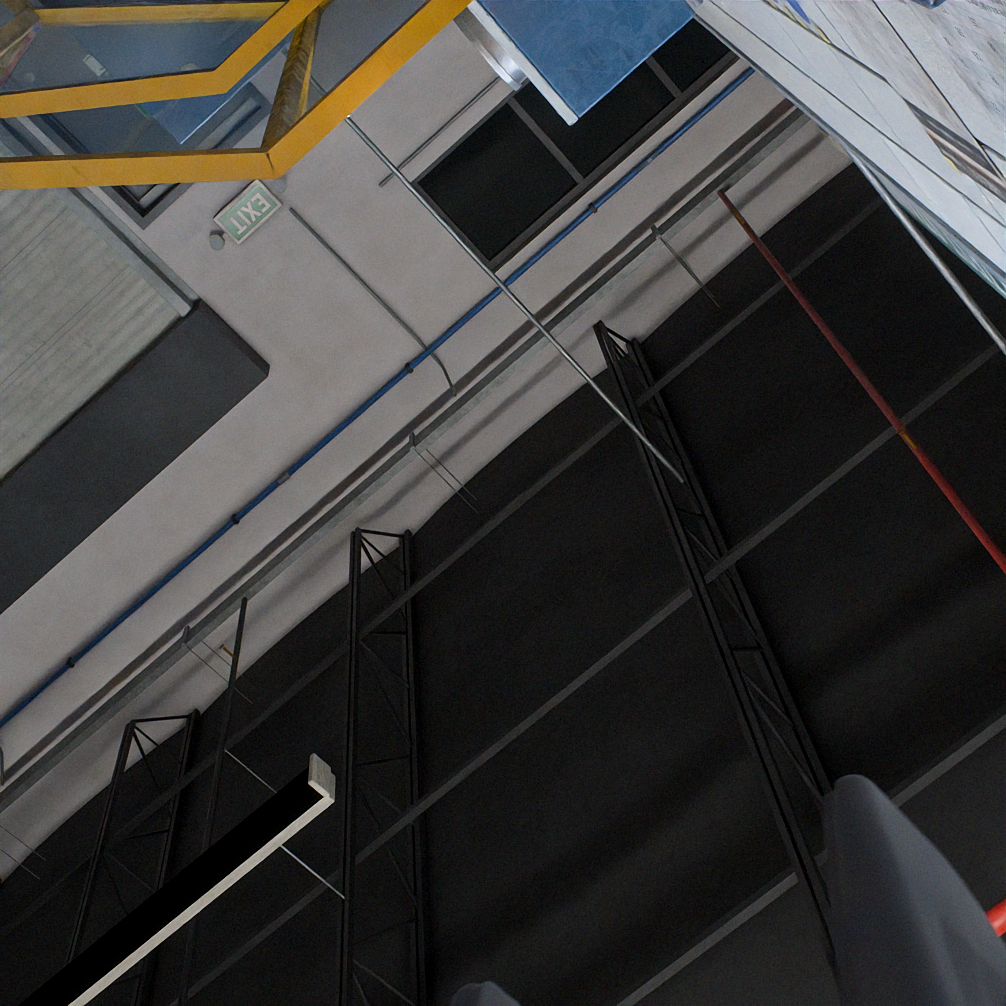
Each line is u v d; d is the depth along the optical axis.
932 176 2.192
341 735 8.765
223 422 9.838
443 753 7.879
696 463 8.242
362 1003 6.756
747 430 8.067
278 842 6.261
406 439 10.013
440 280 9.631
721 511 7.692
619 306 9.818
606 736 6.912
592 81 2.645
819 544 6.834
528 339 9.469
